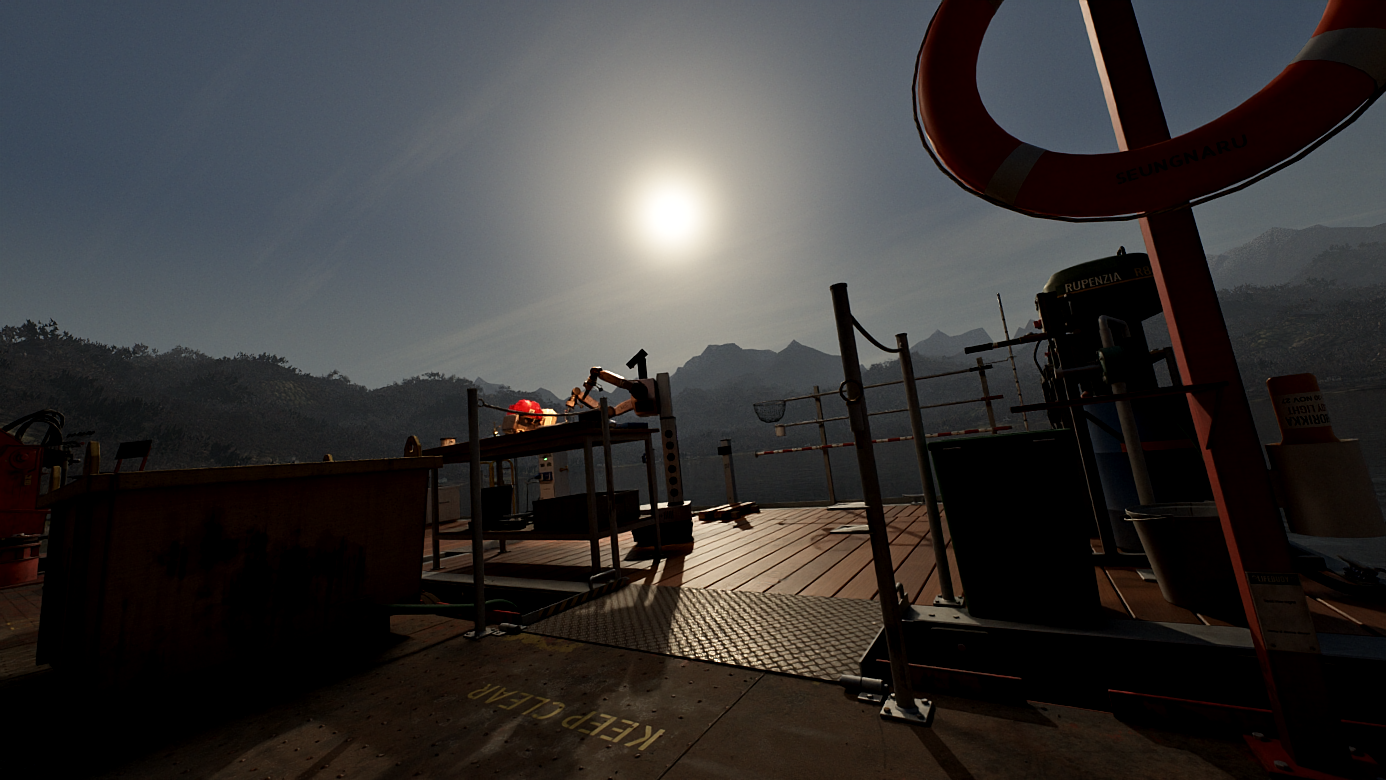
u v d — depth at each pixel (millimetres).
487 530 3242
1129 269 2070
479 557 1901
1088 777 795
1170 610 1424
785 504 4952
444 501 7567
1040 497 1441
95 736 1335
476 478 1949
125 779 1098
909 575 2065
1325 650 1108
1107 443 2062
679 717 1110
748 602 1902
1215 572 1367
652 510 3107
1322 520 743
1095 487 1946
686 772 916
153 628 1374
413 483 1968
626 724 1107
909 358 1801
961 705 1042
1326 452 741
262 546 1573
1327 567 1636
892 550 2558
